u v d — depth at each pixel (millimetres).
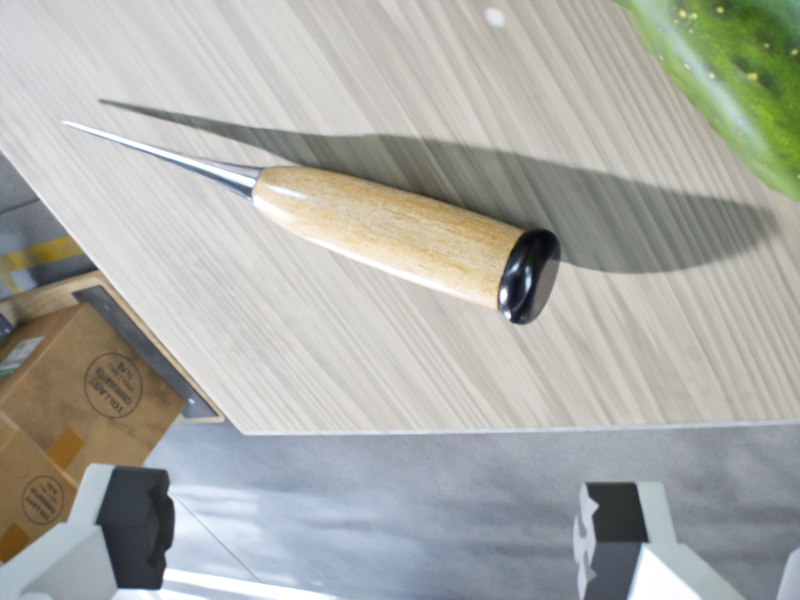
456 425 346
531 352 299
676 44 153
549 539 2032
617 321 273
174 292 366
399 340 324
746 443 1544
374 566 2523
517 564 2173
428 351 322
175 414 1969
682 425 295
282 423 402
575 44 215
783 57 145
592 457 1757
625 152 231
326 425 386
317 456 2218
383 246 259
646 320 267
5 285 2334
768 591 1820
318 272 318
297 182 270
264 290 339
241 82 271
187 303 368
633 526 171
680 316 260
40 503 1757
